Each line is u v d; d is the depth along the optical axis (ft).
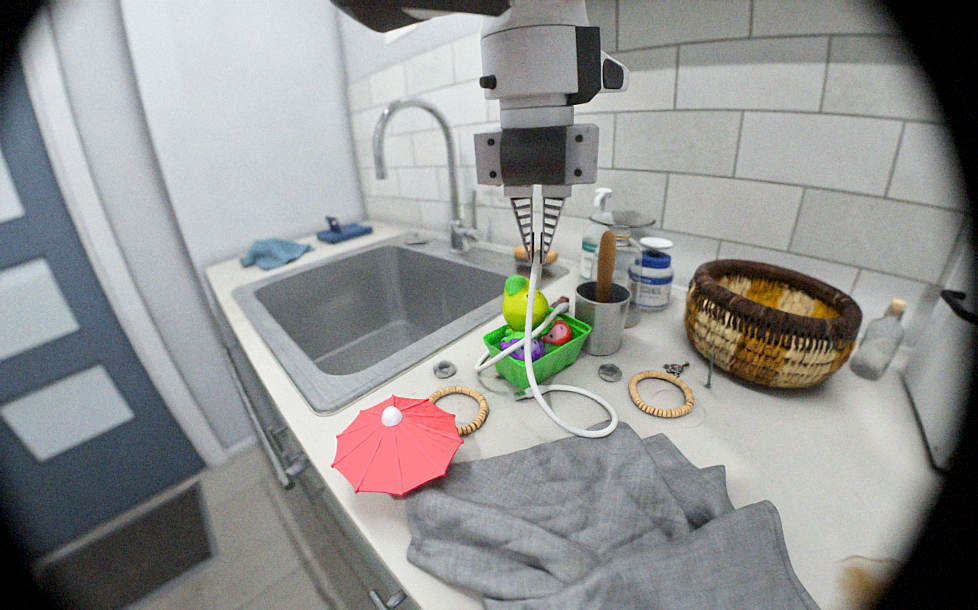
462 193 2.865
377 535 0.758
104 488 3.193
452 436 0.849
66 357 2.746
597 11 1.571
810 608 0.465
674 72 1.449
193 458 3.995
